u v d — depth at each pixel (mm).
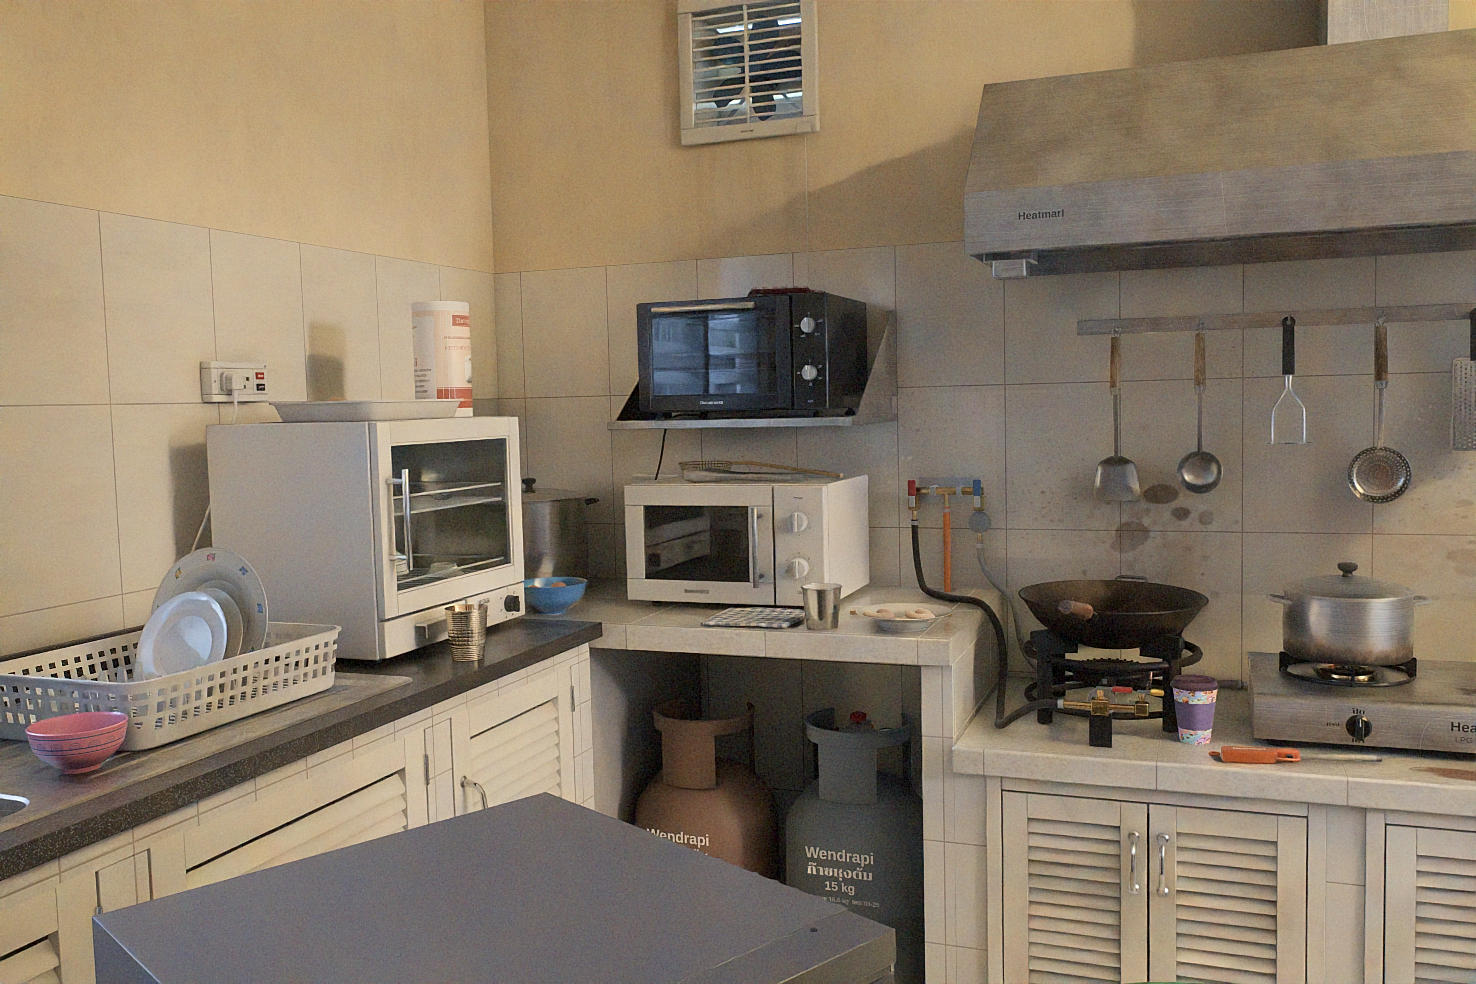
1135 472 2690
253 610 1907
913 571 2927
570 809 1343
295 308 2565
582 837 1255
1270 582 2648
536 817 1319
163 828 1497
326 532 2129
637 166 3102
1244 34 2585
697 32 3035
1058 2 2713
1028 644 2538
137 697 1870
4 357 1947
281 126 2525
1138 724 2416
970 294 2830
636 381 3148
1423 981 2063
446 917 1066
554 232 3200
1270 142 2139
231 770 1558
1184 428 2687
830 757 2513
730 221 3025
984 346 2827
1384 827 2059
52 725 1583
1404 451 2538
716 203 3034
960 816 2322
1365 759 2120
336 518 2120
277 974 966
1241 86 2259
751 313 2643
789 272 2981
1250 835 2135
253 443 2172
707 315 2680
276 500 2163
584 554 3033
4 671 1768
